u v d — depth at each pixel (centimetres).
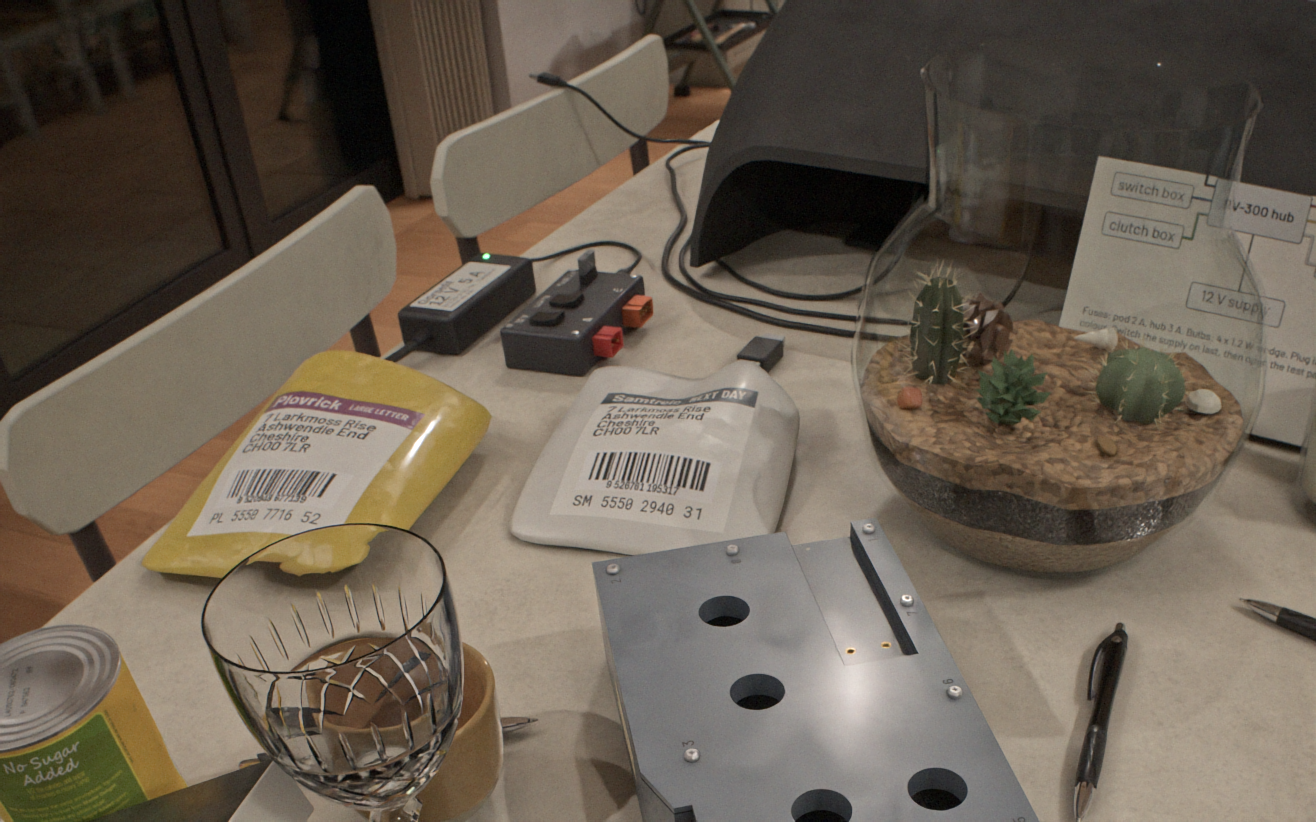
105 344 286.5
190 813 39.6
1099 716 55.2
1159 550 65.6
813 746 47.5
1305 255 68.6
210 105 290.1
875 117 78.6
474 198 104.6
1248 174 69.8
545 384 80.7
